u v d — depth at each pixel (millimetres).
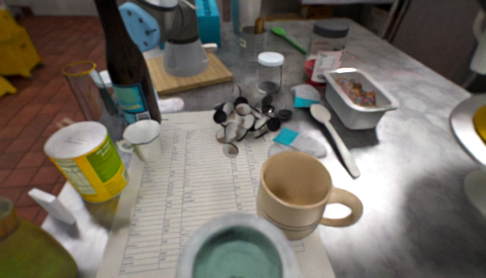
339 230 341
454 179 412
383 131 506
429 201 378
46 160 1643
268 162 306
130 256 311
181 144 469
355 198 265
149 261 306
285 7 2720
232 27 1005
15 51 2267
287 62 755
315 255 314
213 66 693
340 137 491
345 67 734
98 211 360
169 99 589
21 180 1516
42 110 2073
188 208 364
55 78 2495
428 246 325
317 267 303
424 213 362
